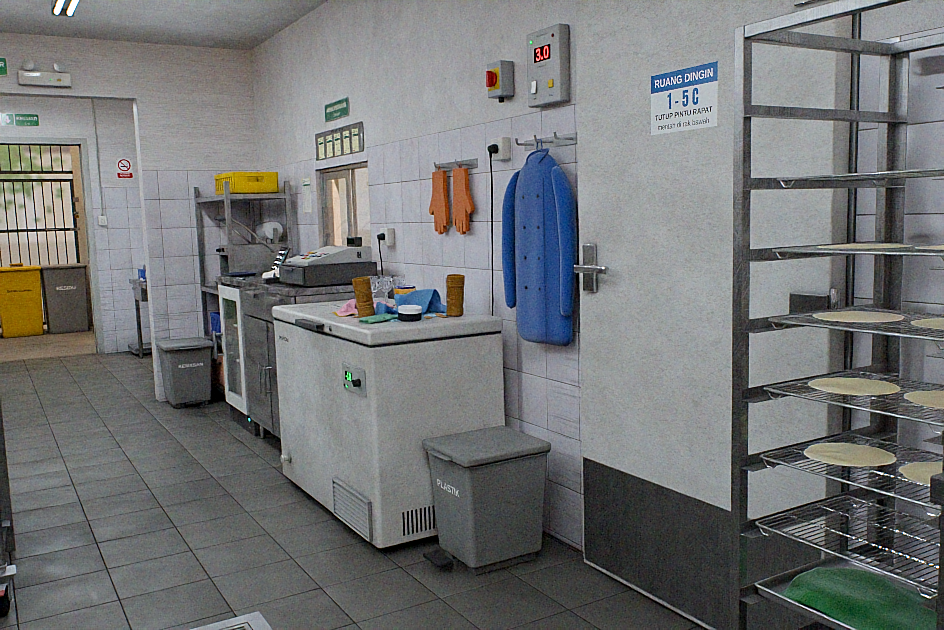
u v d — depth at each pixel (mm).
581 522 3109
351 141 4631
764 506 2259
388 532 3105
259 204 6215
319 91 4997
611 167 2674
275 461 4406
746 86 1630
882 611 1634
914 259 1919
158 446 4775
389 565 3045
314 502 3748
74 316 10048
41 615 2738
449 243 3786
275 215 5913
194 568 3072
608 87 2653
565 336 2966
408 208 4110
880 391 1644
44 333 10044
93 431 5171
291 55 5357
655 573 2661
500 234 3414
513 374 3422
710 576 2454
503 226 3190
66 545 3333
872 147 1984
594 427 2867
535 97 3044
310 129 5182
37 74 5363
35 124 7844
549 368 3199
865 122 1994
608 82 2651
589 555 2953
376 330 3013
